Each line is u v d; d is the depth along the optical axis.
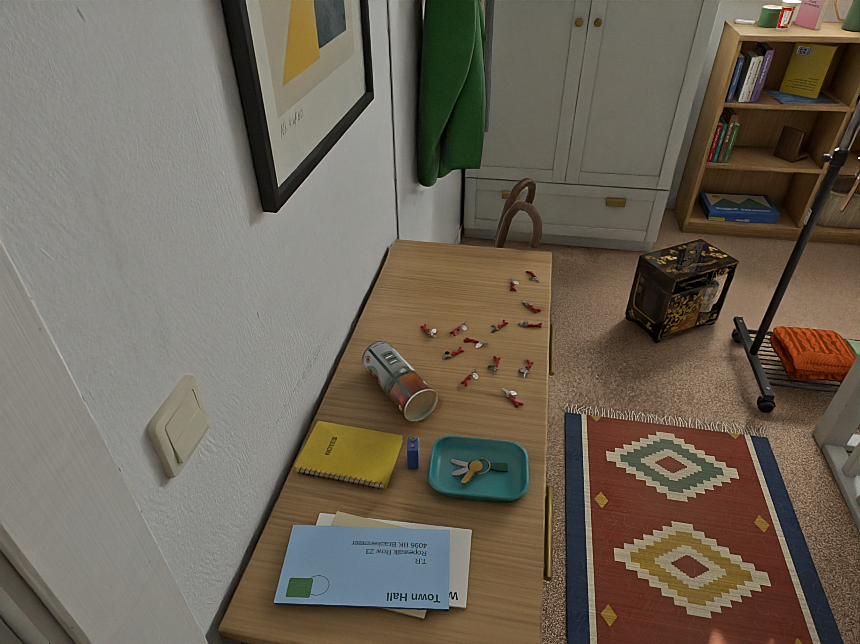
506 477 0.893
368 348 1.056
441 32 1.478
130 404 0.535
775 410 2.094
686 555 1.651
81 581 0.474
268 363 0.827
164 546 0.615
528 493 0.875
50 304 0.432
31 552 0.420
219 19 0.615
